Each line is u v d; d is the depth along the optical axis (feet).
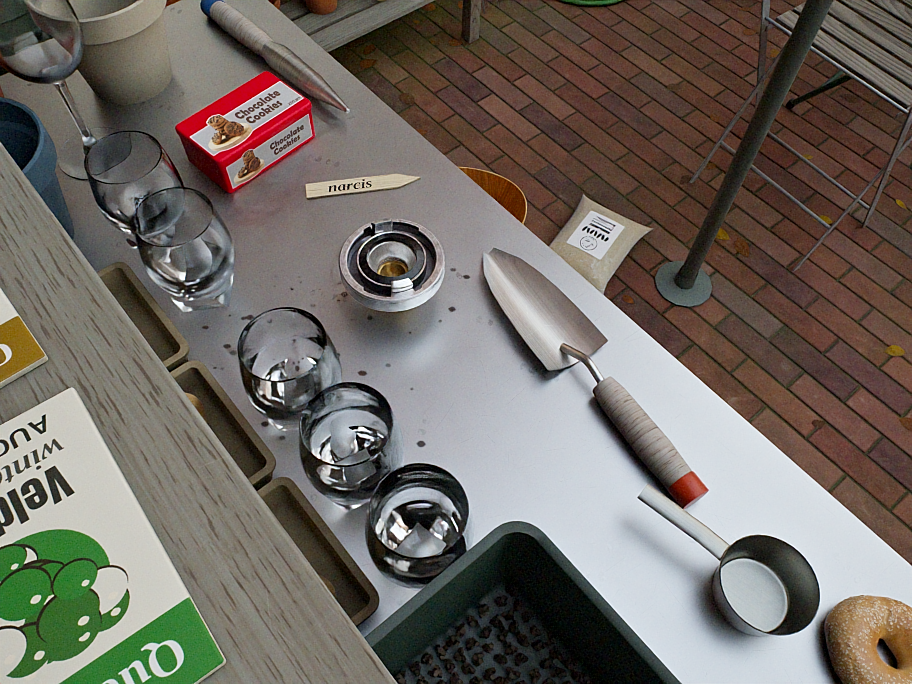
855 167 6.707
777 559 1.928
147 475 0.828
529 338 2.273
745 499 2.064
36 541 0.773
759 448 2.146
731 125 6.155
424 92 7.102
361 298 2.186
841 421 5.360
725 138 6.862
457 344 2.308
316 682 0.721
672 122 6.960
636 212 6.367
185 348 2.149
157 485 0.822
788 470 2.112
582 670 1.811
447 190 2.644
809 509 2.053
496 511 2.030
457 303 2.389
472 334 2.328
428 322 2.348
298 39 3.064
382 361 2.270
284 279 2.424
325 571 1.929
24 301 0.946
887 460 5.209
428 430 2.153
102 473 0.814
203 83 2.911
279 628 0.746
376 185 2.635
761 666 1.838
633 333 2.343
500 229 2.555
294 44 3.047
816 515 2.044
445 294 2.406
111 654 0.718
